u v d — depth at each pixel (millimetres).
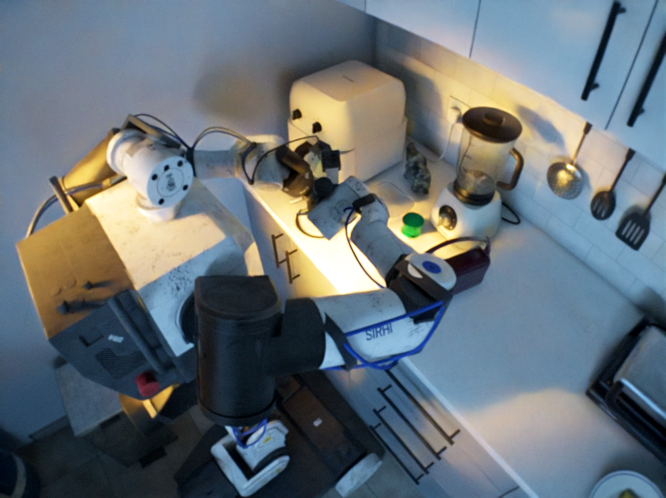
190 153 975
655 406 738
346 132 1171
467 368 947
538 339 988
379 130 1252
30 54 846
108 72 999
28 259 521
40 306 470
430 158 1469
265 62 1269
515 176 972
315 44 1334
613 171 949
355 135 1193
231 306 442
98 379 534
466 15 746
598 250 1085
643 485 715
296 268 1423
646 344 831
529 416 861
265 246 1626
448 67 1249
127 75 1036
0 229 1046
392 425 1347
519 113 1115
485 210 1111
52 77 914
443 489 1230
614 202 943
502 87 1121
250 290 485
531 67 688
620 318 1014
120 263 514
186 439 1683
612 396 776
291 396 1626
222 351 438
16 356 1327
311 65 1379
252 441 1062
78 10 857
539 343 981
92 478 1544
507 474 847
